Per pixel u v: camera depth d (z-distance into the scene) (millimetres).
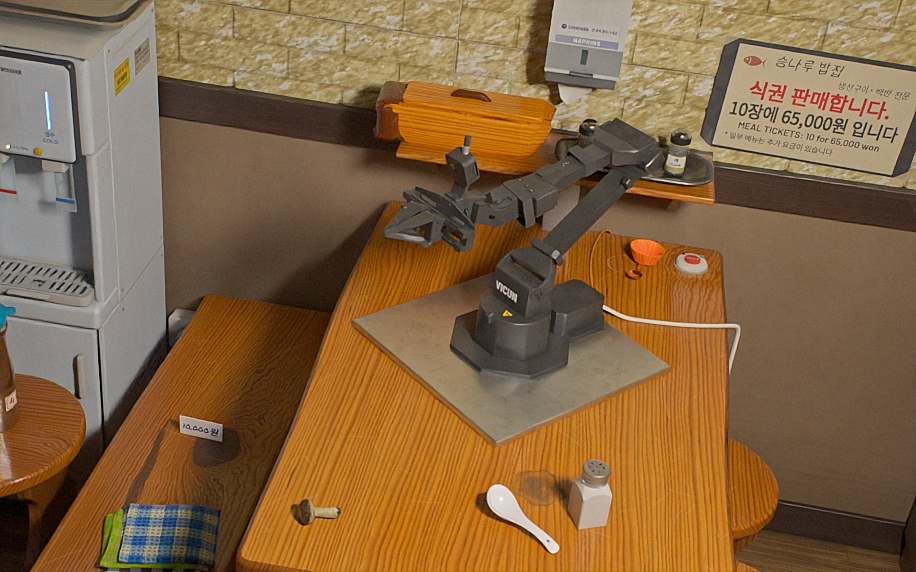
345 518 1817
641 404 2116
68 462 2327
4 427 2344
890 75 2381
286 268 2812
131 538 2145
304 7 2486
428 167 2627
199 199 2752
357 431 1984
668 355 2247
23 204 2471
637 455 2001
